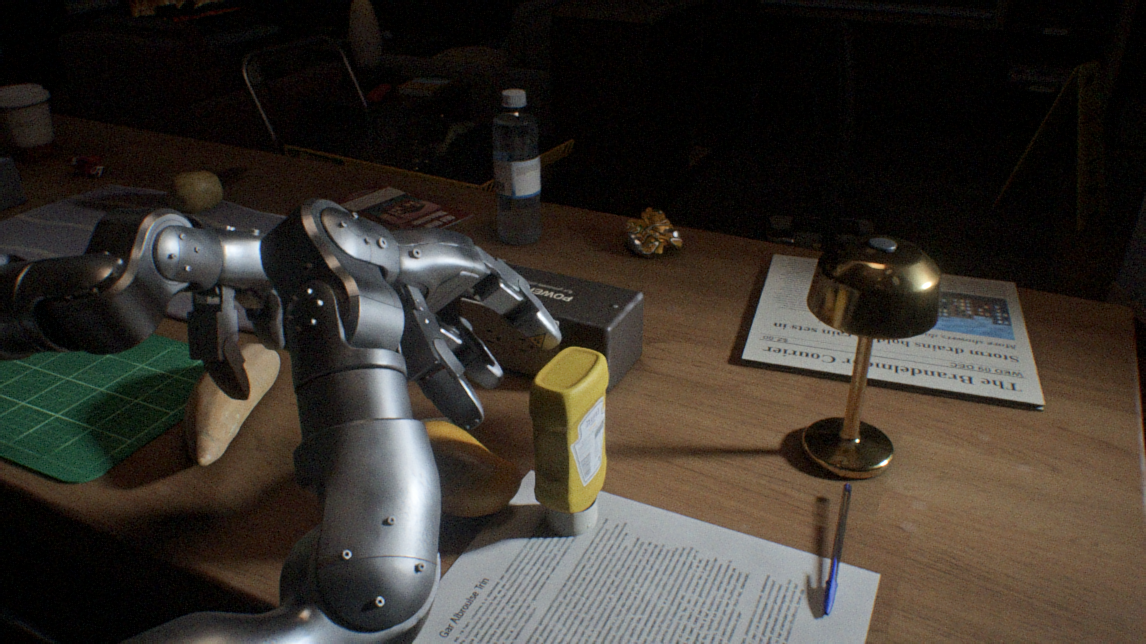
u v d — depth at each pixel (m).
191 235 0.574
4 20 4.186
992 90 4.205
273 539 0.696
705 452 0.788
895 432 0.811
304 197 1.367
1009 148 4.300
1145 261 2.633
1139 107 4.314
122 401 0.867
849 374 0.883
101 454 0.792
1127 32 4.132
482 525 0.708
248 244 0.624
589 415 0.644
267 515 0.721
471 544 0.688
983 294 1.033
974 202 3.801
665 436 0.810
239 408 0.806
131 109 3.166
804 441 0.782
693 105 4.135
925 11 4.460
